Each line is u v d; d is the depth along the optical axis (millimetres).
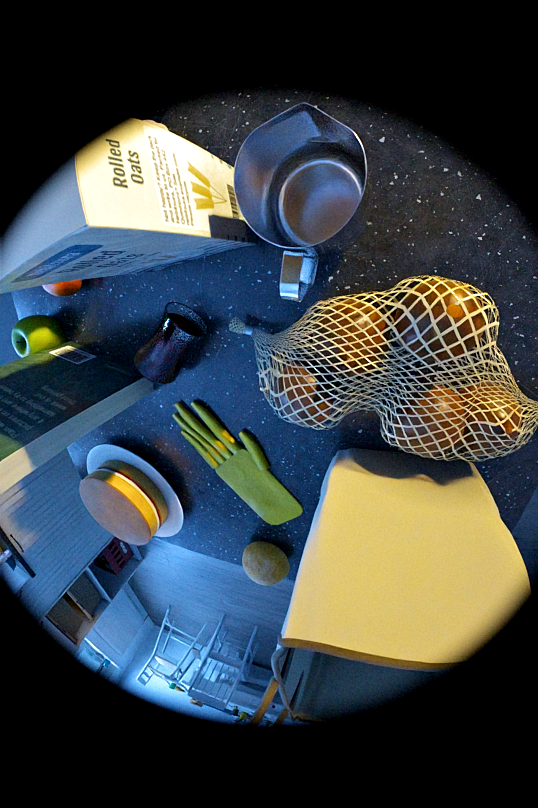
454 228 224
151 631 3828
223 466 443
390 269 257
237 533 518
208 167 192
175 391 409
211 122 239
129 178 124
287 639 157
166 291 340
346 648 147
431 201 220
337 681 353
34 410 279
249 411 383
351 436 351
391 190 226
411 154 207
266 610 2487
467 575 177
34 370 341
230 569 2320
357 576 189
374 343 228
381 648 144
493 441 223
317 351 242
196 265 314
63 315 414
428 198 220
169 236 165
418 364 288
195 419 415
